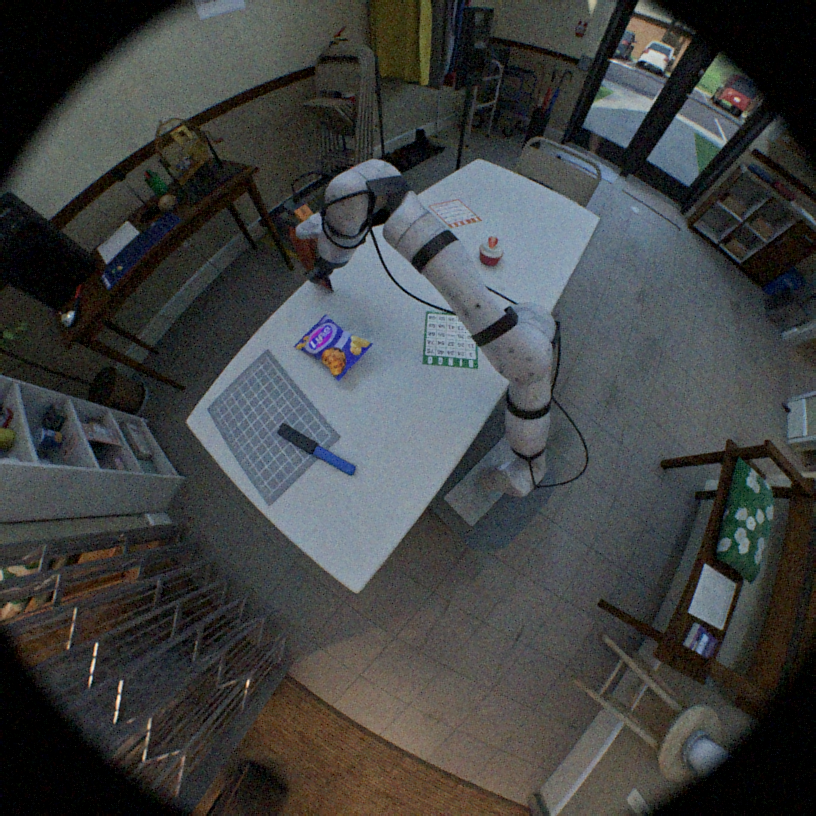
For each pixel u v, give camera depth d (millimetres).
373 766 773
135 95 562
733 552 608
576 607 1035
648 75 1321
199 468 1215
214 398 557
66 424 730
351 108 1084
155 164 816
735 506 676
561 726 828
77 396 1066
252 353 590
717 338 1531
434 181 1907
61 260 591
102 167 642
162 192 858
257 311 1492
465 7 465
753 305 1702
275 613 1022
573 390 1362
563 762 750
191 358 1404
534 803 650
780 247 1392
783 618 454
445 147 2146
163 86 613
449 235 289
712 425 1309
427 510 1190
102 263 740
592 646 963
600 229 1809
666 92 1361
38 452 647
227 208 1268
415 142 2096
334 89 1036
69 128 467
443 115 2154
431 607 1058
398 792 723
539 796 684
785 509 676
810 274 1421
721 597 628
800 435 1179
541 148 2266
